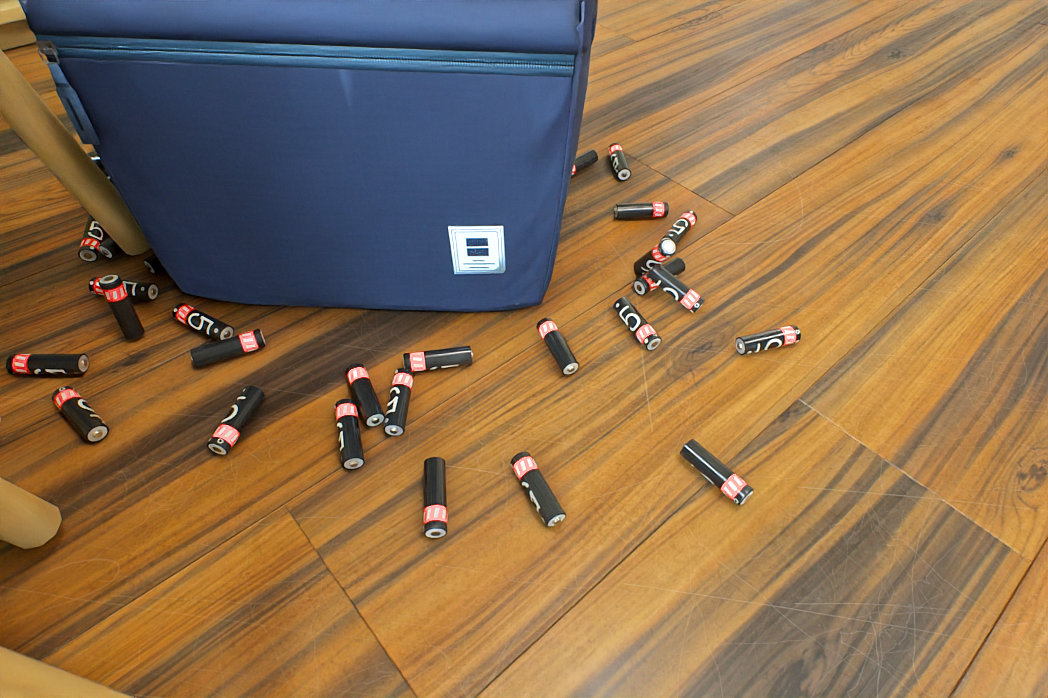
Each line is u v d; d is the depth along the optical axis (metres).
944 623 0.359
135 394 0.449
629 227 0.593
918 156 0.691
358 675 0.332
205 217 0.444
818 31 0.911
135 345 0.480
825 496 0.410
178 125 0.393
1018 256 0.581
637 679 0.335
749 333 0.506
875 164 0.678
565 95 0.374
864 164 0.678
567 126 0.391
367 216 0.441
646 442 0.434
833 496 0.410
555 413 0.448
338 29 0.347
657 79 0.796
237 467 0.412
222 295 0.499
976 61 0.858
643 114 0.736
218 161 0.411
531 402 0.454
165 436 0.427
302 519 0.390
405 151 0.403
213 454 0.418
